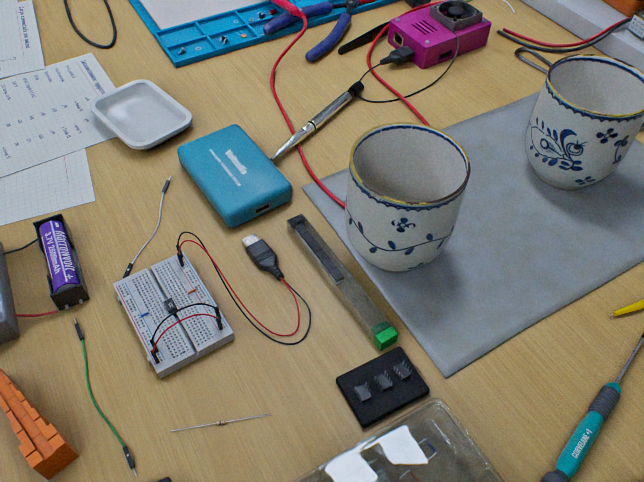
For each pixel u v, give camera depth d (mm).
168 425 344
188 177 482
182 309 350
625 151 431
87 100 548
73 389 359
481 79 575
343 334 385
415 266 389
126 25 638
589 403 355
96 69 581
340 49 595
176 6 650
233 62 592
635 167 490
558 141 427
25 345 379
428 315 393
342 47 595
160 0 659
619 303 402
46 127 522
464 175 363
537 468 329
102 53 602
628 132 409
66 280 389
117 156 498
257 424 345
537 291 407
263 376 365
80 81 568
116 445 336
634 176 483
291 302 402
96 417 347
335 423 346
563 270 419
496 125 526
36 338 382
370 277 414
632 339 384
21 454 333
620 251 431
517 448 336
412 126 384
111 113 532
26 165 488
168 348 368
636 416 349
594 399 356
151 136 512
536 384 363
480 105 548
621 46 586
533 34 630
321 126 526
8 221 449
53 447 312
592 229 445
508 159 496
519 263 423
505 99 554
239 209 433
